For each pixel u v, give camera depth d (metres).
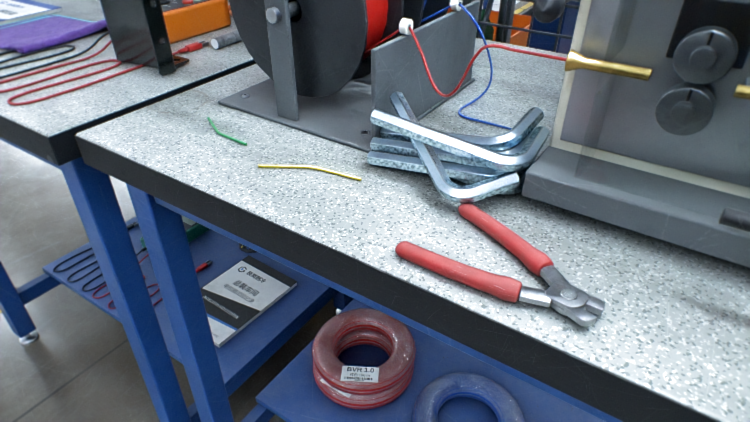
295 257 0.477
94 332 1.417
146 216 0.667
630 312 0.380
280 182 0.523
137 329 0.841
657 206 0.419
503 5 1.266
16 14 0.989
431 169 0.486
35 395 1.258
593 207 0.444
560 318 0.375
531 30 0.945
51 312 1.477
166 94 0.716
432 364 1.127
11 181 2.041
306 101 0.676
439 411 1.034
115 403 1.239
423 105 0.641
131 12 0.741
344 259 0.438
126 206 1.905
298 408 1.039
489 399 1.019
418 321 0.422
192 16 0.891
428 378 1.098
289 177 0.531
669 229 0.417
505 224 0.467
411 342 1.066
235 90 0.717
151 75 0.761
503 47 0.457
